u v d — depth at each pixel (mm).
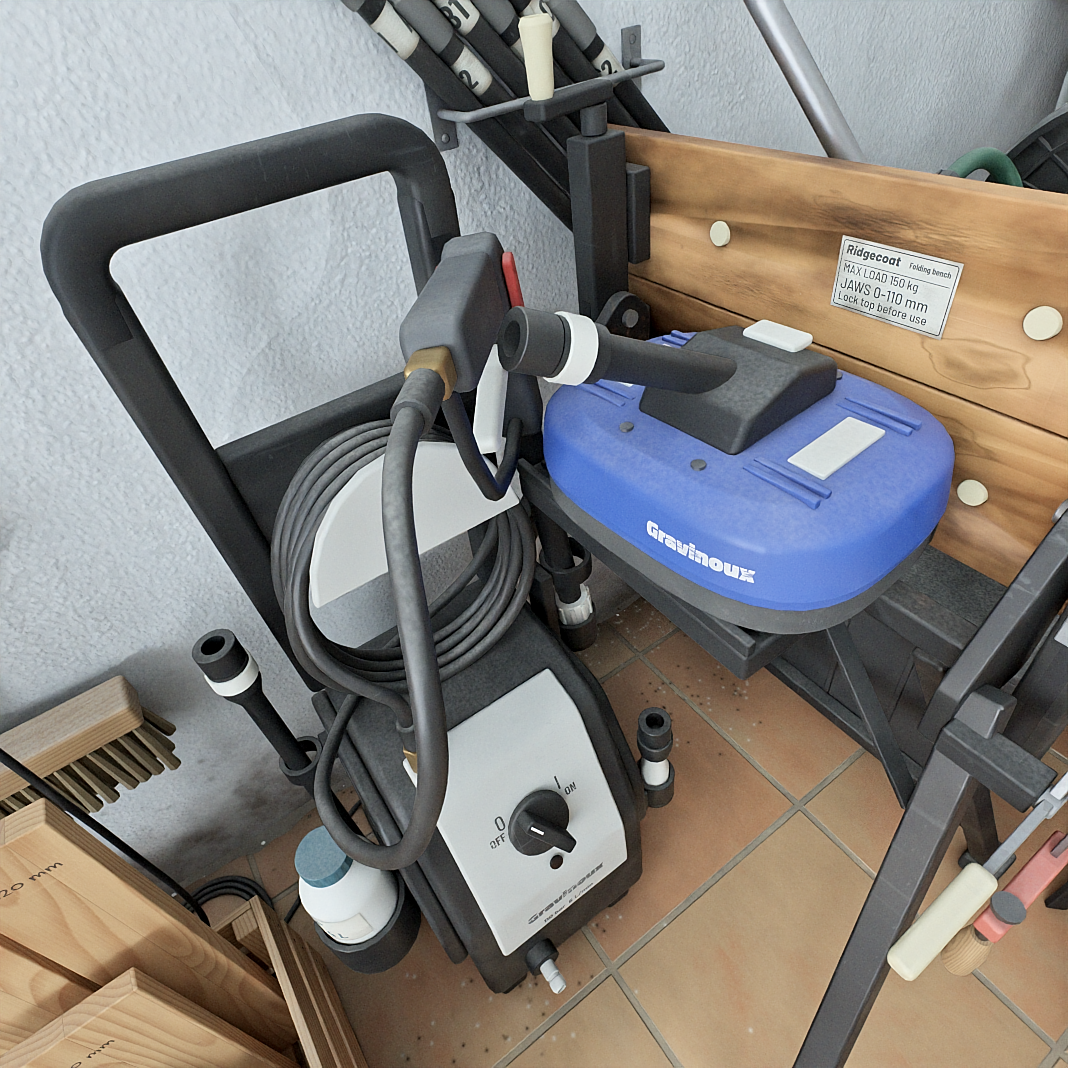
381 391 521
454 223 474
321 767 510
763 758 950
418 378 296
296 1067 723
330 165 410
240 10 490
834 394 427
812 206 472
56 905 460
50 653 656
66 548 613
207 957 584
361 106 564
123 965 529
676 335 513
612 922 818
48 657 657
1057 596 400
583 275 626
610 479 416
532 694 607
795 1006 735
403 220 478
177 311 565
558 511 523
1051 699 418
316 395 672
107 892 480
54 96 458
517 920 620
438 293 355
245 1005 658
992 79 1029
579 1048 730
